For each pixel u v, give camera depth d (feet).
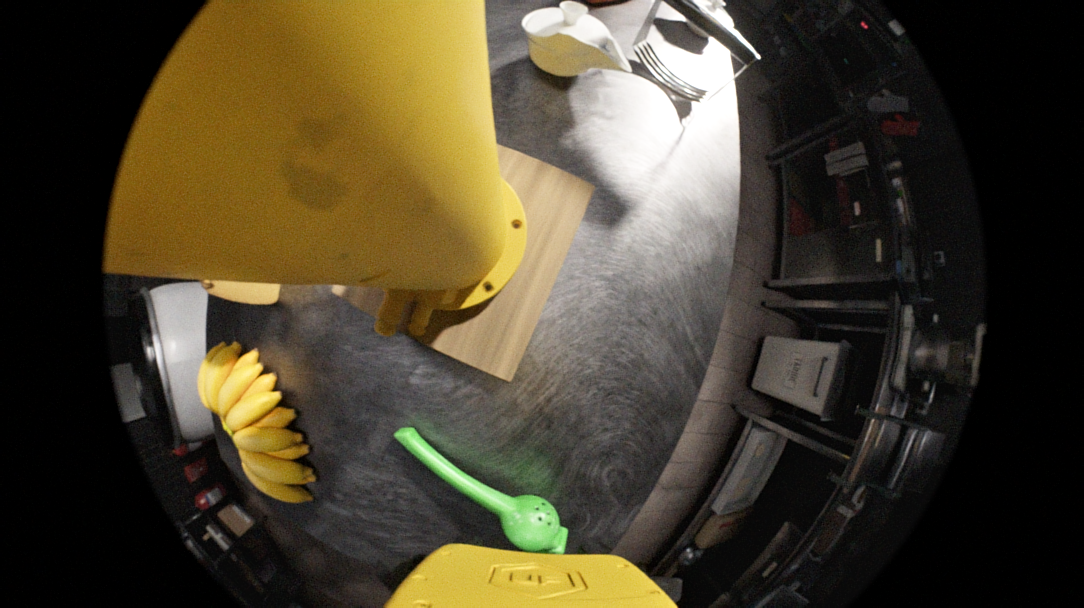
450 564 0.195
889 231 1.370
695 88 0.785
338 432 0.627
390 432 0.653
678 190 0.782
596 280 0.738
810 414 3.289
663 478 3.835
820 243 2.846
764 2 4.048
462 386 0.687
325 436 0.618
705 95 0.753
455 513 0.662
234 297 0.404
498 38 0.731
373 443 0.643
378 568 0.191
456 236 0.260
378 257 0.165
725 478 3.304
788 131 3.814
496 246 0.507
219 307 0.553
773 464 3.193
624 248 0.751
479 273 0.540
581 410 0.723
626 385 0.740
